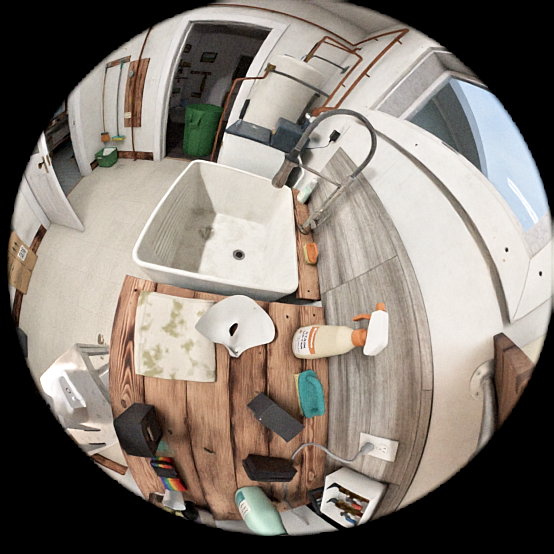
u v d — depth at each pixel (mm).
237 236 892
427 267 233
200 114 1237
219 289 468
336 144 612
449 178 166
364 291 371
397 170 312
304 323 443
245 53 1164
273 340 381
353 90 476
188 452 138
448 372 129
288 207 723
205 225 826
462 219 161
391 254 315
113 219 952
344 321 409
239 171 670
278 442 237
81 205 726
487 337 83
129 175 1192
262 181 732
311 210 721
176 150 1726
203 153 1862
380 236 352
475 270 134
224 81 1804
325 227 591
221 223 881
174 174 1521
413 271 256
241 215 936
